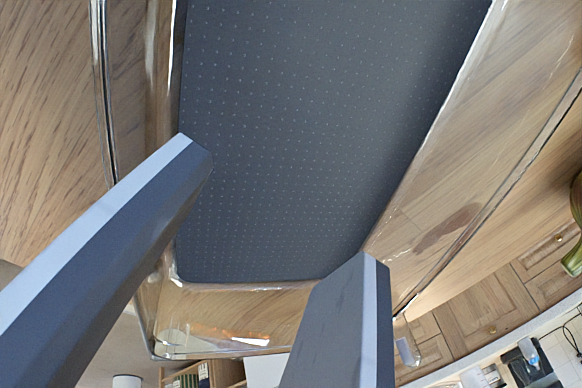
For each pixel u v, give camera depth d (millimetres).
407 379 1252
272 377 1724
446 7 109
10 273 1540
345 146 149
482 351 1071
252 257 195
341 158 154
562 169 213
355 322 52
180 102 118
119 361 2639
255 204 164
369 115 140
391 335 51
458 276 301
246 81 118
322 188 166
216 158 140
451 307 1284
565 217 276
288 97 126
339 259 216
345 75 124
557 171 213
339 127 141
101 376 2896
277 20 104
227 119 128
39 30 91
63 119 116
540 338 1241
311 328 65
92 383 3043
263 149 142
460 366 1101
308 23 107
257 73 117
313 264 214
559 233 1087
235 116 128
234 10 99
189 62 108
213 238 176
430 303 335
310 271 220
